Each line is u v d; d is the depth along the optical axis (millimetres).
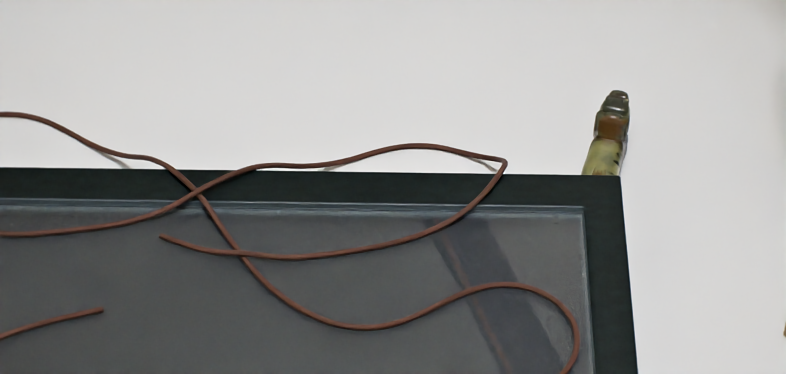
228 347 989
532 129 1114
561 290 1016
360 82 1139
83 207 1037
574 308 1008
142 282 1018
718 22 1179
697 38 1168
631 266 1044
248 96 1131
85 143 1100
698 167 1095
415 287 1017
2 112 1116
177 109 1123
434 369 980
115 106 1124
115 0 1188
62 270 1023
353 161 1096
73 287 1015
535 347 990
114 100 1128
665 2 1191
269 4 1186
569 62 1153
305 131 1112
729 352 1004
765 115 1124
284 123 1116
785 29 1175
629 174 1091
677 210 1072
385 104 1127
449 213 1054
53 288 1014
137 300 1009
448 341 993
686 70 1149
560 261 1030
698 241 1057
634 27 1175
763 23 1178
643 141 1108
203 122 1116
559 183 1044
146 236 1040
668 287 1034
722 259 1048
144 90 1134
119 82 1138
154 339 992
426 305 1009
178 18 1177
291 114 1121
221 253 1008
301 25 1173
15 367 978
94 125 1114
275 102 1128
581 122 1118
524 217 1052
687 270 1042
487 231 1045
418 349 989
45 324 977
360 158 1094
